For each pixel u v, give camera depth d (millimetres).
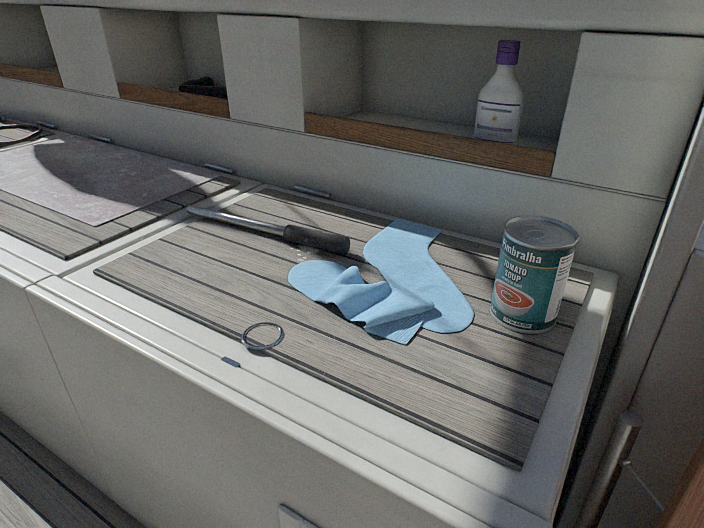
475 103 864
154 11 1093
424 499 363
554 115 803
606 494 597
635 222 623
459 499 363
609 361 762
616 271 663
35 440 951
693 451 579
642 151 584
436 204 767
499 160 682
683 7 506
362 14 697
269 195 870
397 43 892
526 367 486
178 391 497
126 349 520
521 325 528
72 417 745
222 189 900
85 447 781
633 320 550
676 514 431
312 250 693
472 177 715
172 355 502
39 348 681
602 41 557
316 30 798
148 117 1055
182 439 547
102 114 1140
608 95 577
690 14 506
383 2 671
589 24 558
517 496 371
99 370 592
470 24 633
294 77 805
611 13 541
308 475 428
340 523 436
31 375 764
